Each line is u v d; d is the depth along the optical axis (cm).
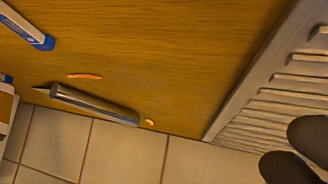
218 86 25.0
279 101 22.2
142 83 30.3
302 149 7.2
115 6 17.5
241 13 14.7
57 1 18.9
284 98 20.4
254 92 21.9
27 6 20.9
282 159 8.2
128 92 35.3
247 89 21.8
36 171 64.9
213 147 51.2
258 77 19.3
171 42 19.8
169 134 55.1
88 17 19.8
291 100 20.4
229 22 15.7
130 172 56.0
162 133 55.7
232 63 20.2
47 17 21.7
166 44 20.3
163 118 43.7
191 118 38.7
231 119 30.8
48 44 24.6
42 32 24.8
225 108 27.8
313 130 7.0
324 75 16.6
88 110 41.8
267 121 27.4
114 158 58.2
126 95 37.0
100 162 59.2
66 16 20.6
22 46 30.1
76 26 21.7
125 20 18.7
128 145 57.8
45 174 63.7
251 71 18.9
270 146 36.5
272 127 27.9
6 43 30.7
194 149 52.4
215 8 14.9
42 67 35.8
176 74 25.2
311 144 6.9
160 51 21.7
